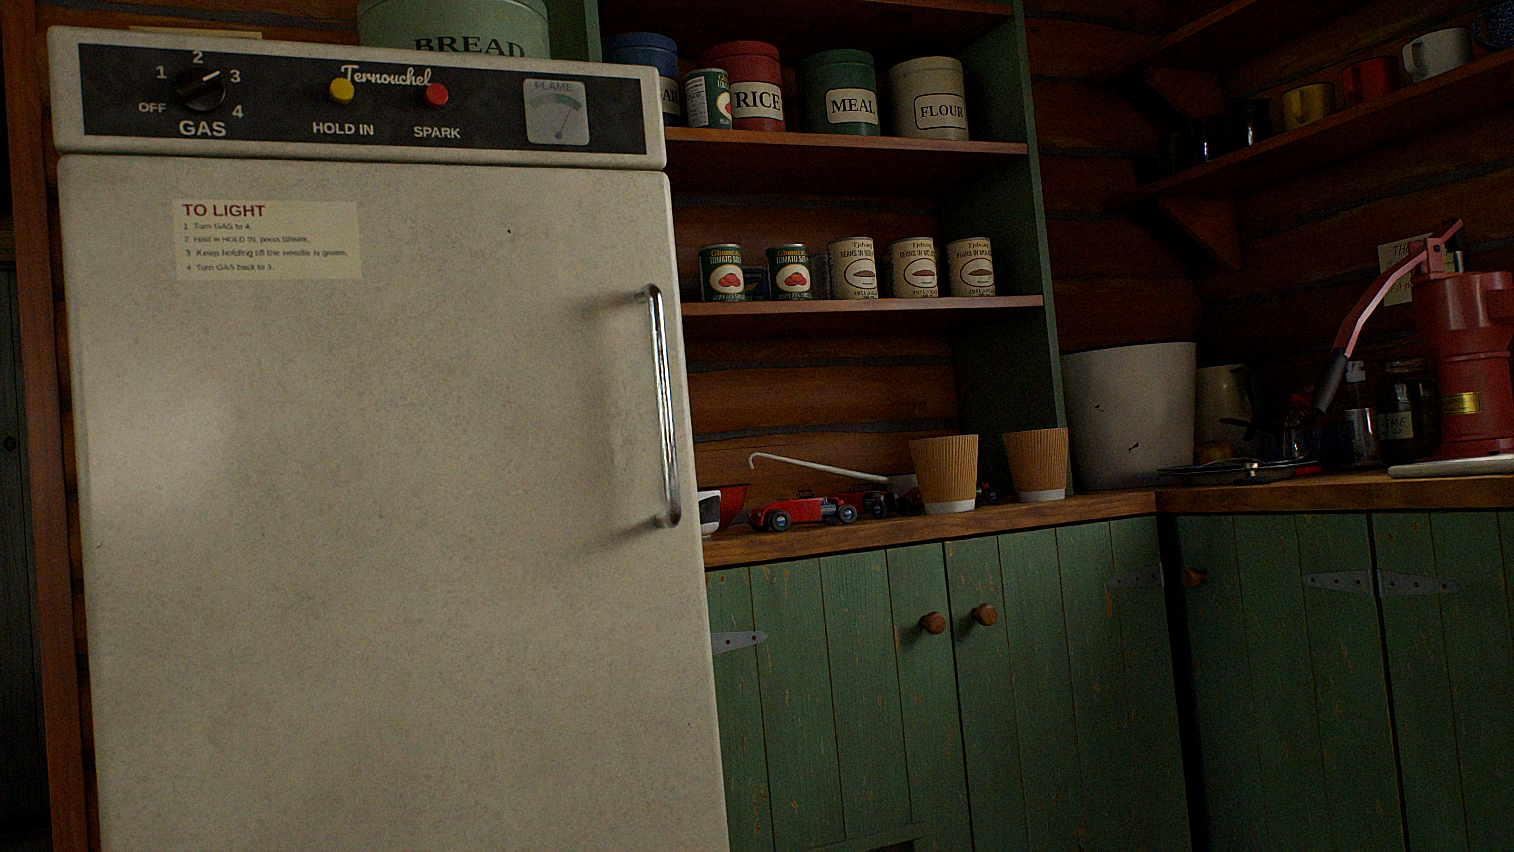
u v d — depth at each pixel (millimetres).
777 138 1746
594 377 1195
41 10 1612
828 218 2100
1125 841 1674
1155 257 2407
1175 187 2205
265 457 1060
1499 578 1309
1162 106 2453
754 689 1456
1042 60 2329
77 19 1626
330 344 1091
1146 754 1703
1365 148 2033
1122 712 1691
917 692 1552
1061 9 2368
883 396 2110
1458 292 1652
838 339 2084
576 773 1154
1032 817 1612
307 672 1060
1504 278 1647
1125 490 1911
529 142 1197
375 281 1113
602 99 1234
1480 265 1900
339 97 1109
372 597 1089
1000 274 2030
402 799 1085
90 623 996
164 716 1010
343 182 1108
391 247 1121
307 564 1068
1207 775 1731
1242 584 1647
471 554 1129
